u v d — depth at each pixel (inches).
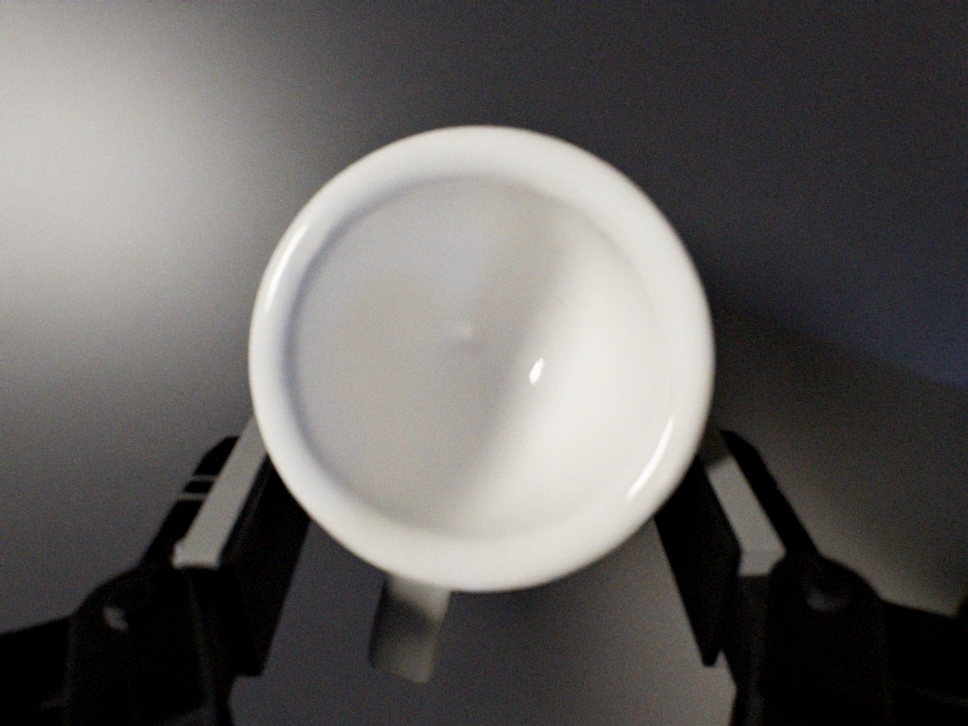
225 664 3.18
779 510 3.63
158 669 2.54
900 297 5.30
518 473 4.64
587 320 4.81
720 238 5.36
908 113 5.22
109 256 5.68
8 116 5.66
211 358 5.68
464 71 5.41
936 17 5.17
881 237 5.29
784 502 3.68
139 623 2.72
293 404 3.61
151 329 5.69
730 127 5.31
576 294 4.78
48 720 2.64
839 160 5.27
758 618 2.96
